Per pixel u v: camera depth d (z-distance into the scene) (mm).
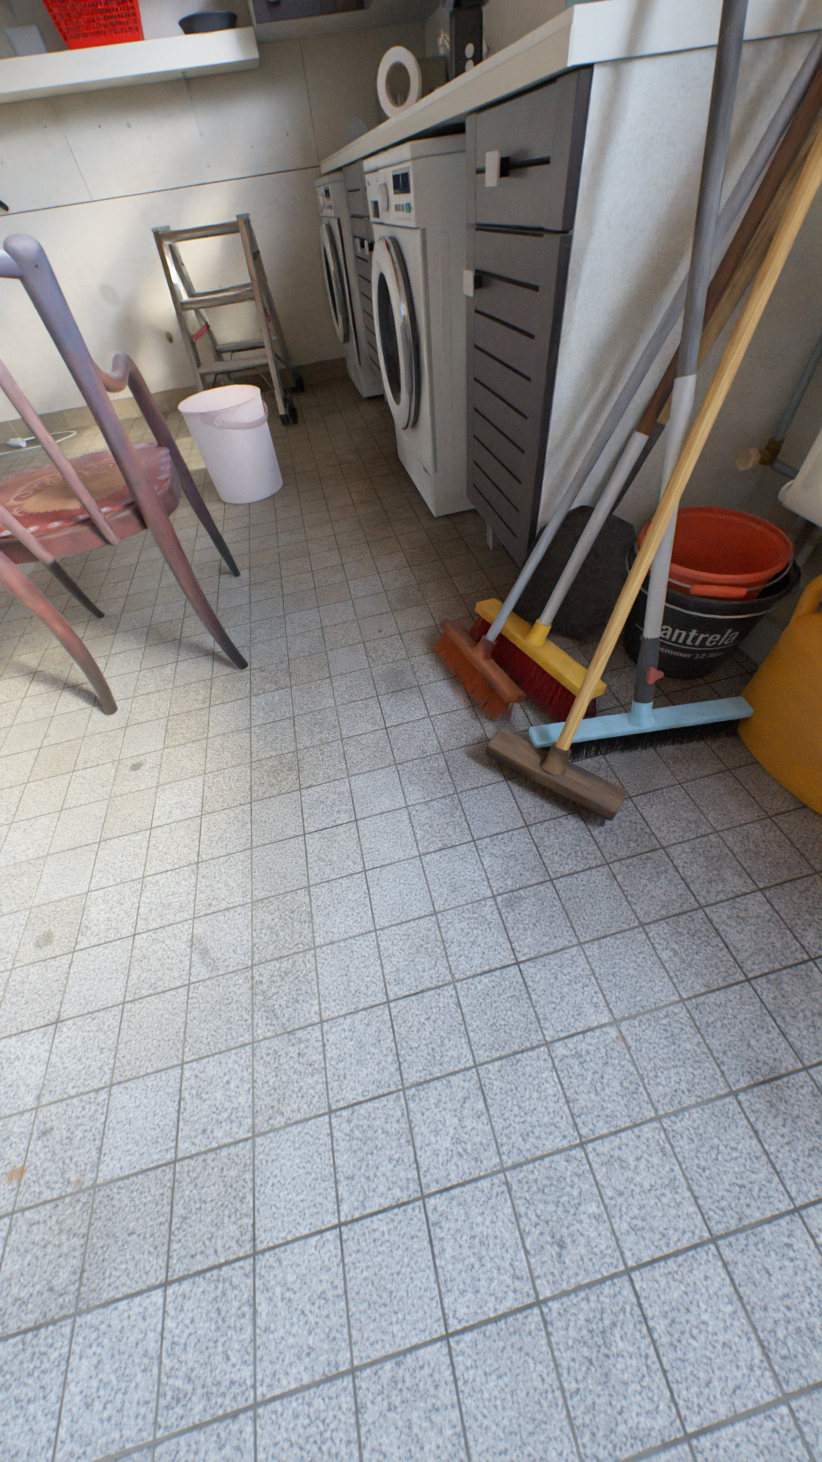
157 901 818
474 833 839
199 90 2084
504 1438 437
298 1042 660
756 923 697
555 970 684
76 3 1760
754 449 915
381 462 2008
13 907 840
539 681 1022
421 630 1232
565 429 865
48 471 1061
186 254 2440
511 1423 442
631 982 665
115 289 2472
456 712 1032
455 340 1235
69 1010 718
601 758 915
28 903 842
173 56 1885
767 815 805
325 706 1087
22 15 1859
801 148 654
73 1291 527
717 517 961
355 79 2161
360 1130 591
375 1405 457
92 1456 455
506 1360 466
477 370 1072
